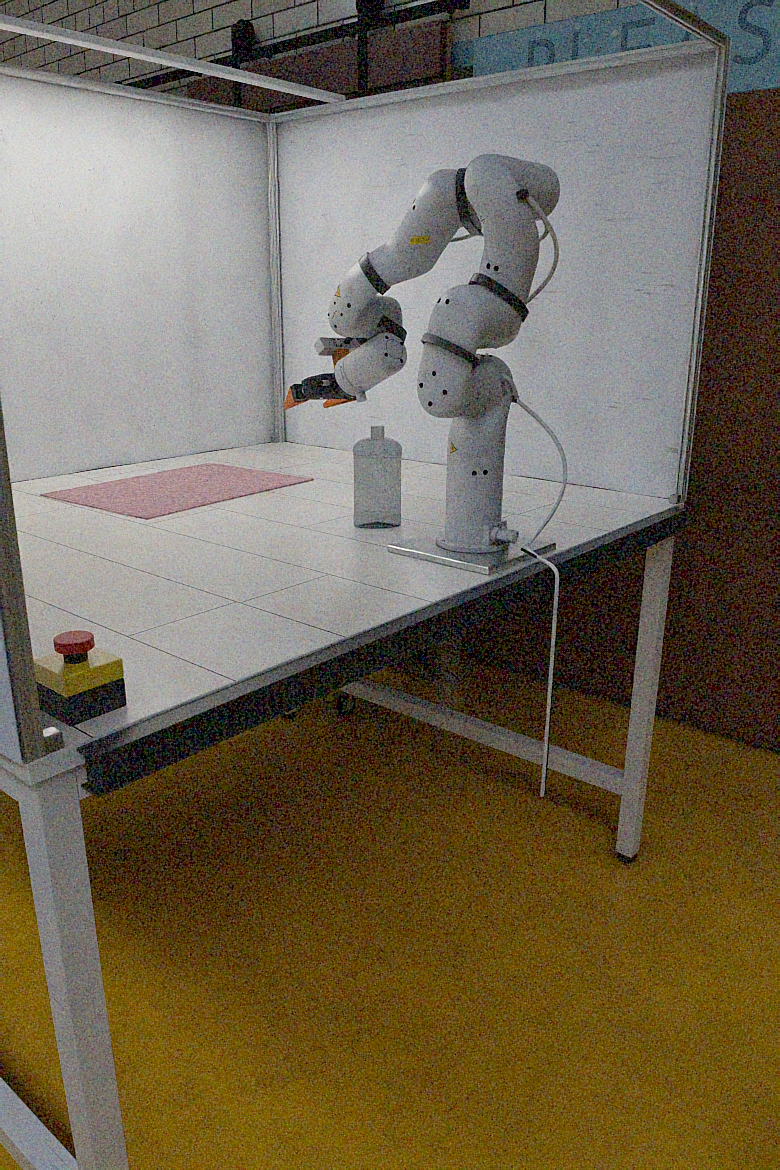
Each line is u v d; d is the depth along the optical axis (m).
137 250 2.191
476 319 1.284
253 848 2.216
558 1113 1.483
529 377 2.091
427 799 2.442
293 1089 1.528
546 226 1.300
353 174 2.278
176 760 0.912
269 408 2.637
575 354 1.999
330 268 2.407
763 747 2.720
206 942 1.886
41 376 2.067
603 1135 1.441
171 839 2.249
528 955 1.854
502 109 1.972
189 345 2.370
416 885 2.079
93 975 0.937
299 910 1.990
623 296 1.897
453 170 1.388
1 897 2.017
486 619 1.322
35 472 2.107
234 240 2.407
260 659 1.056
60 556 1.472
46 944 0.917
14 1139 1.180
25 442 2.072
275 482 2.056
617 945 1.883
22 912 1.969
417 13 2.868
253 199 2.429
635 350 1.904
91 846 2.215
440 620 1.232
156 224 2.217
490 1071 1.568
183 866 2.141
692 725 2.864
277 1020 1.679
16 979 1.770
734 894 2.046
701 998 1.734
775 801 2.432
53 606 1.232
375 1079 1.550
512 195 1.260
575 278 1.956
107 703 0.913
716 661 2.758
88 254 2.098
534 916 1.974
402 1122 1.466
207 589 1.309
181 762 2.626
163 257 2.252
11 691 0.788
